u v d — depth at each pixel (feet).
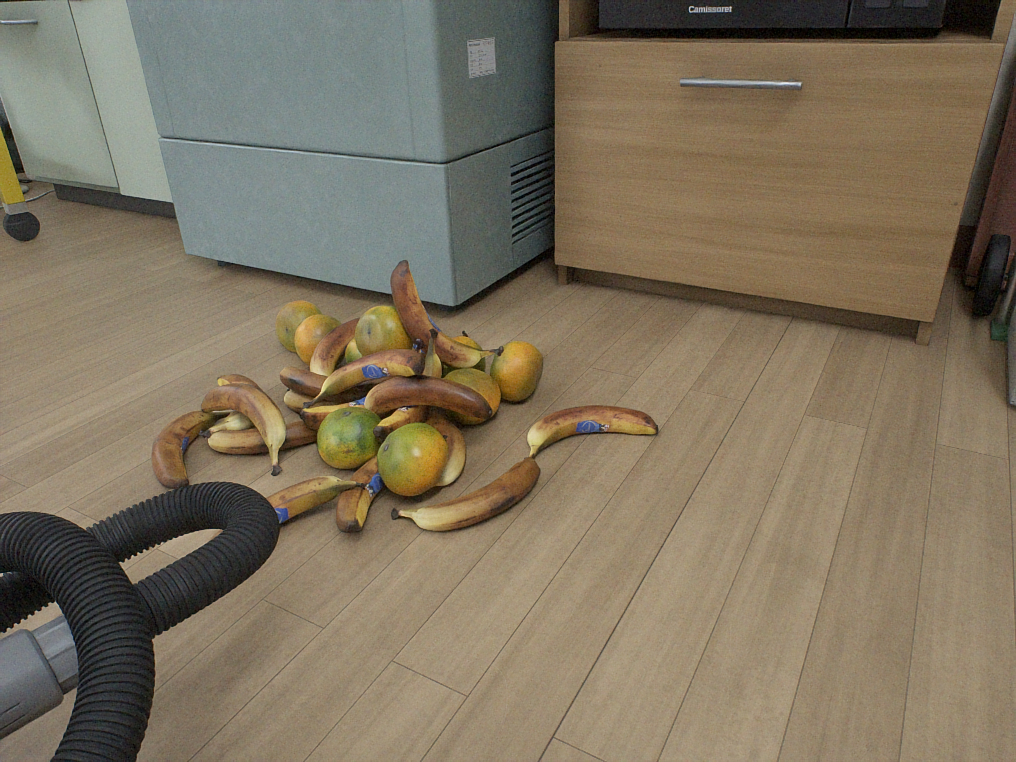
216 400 3.011
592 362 3.602
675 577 2.283
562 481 2.742
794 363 3.534
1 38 5.984
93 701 1.172
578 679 1.956
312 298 4.463
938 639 2.041
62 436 3.123
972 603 2.154
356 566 2.365
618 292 4.413
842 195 3.501
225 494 1.776
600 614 2.157
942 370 3.431
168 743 1.821
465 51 3.610
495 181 4.109
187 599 1.487
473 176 3.905
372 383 3.164
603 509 2.589
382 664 2.018
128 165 5.865
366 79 3.669
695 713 1.855
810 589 2.222
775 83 3.312
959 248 4.577
